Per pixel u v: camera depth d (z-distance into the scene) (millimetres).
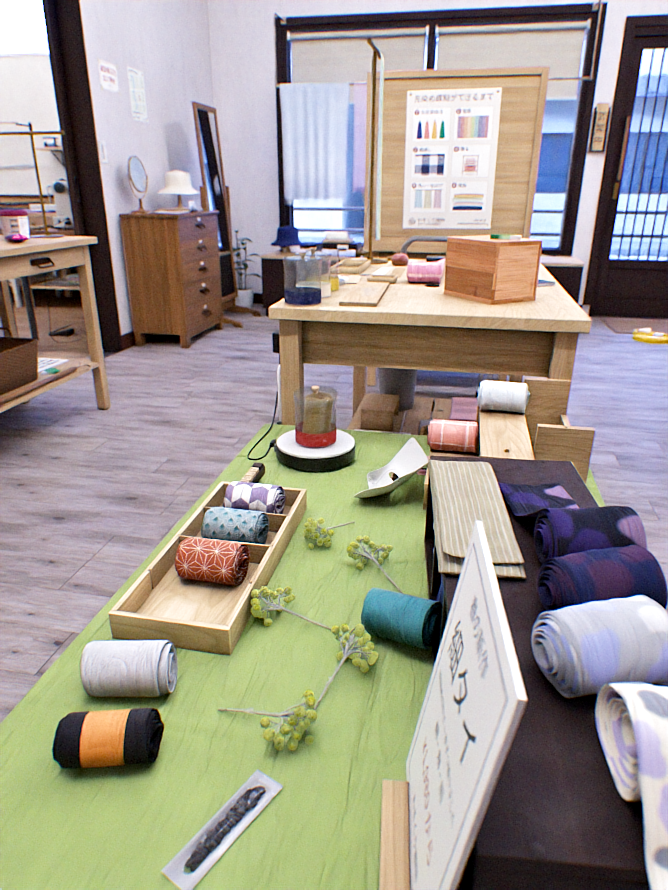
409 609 815
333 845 593
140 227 4010
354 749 694
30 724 720
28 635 1539
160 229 3989
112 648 755
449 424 1289
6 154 5872
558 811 449
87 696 760
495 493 877
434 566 915
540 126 2833
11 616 1606
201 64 5057
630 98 4772
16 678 1404
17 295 5621
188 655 832
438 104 2886
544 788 466
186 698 762
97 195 3833
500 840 429
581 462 1115
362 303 1556
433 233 3097
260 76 5201
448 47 4911
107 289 4048
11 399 2439
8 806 627
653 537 1983
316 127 5029
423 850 518
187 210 4296
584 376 3673
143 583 923
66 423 2910
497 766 382
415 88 2882
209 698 762
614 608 553
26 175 5908
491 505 847
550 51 4789
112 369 3769
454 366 1559
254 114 5318
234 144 5439
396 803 609
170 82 4577
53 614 1614
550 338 1489
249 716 737
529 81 2785
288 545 1088
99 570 1800
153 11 4266
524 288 1623
